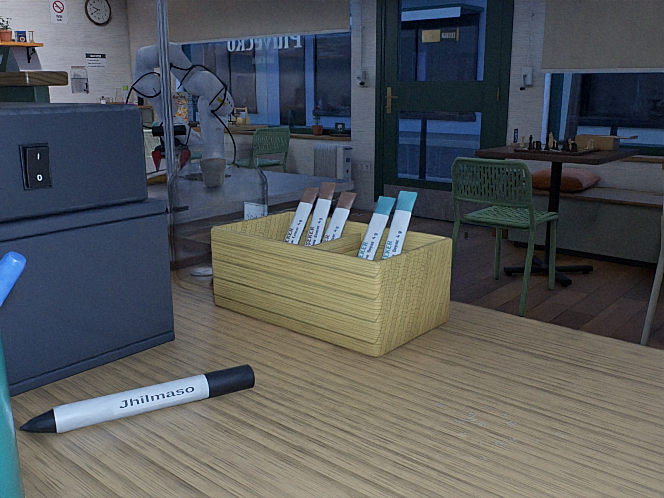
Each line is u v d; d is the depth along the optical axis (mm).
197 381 388
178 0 7036
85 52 7446
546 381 416
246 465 325
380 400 392
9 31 6603
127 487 307
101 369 436
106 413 361
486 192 3166
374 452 336
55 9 7097
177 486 307
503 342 480
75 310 419
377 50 5502
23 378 399
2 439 267
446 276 507
